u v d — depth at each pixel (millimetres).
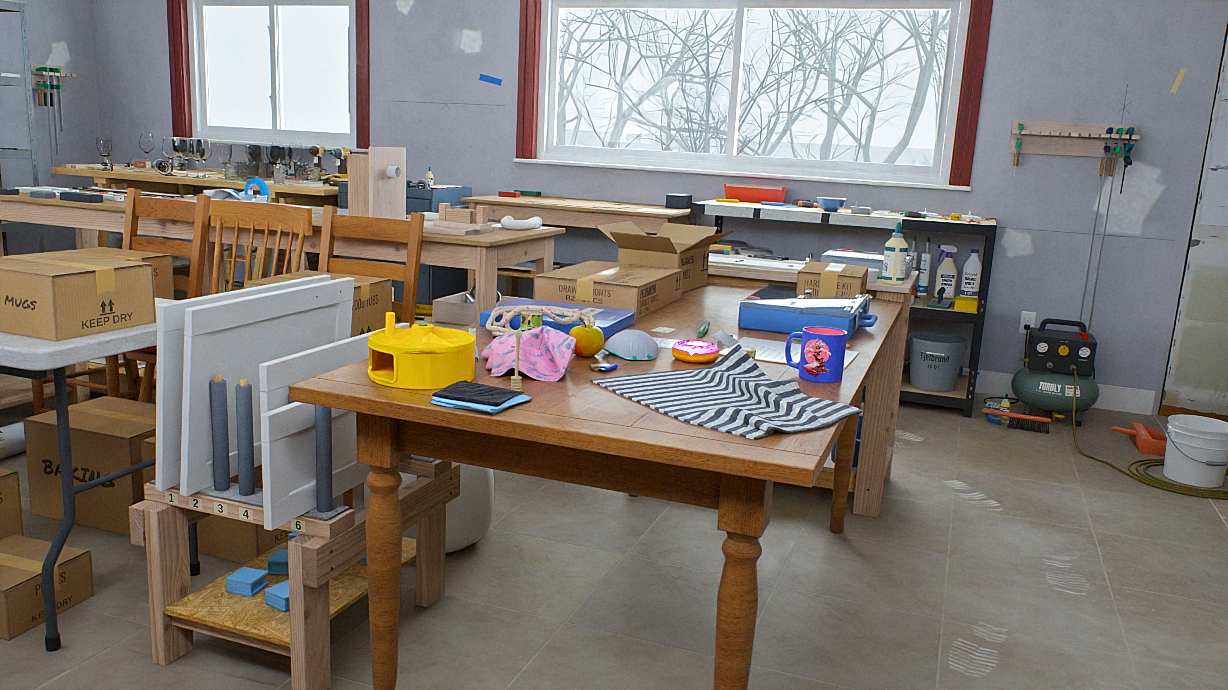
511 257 3537
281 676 2202
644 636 2461
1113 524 3387
